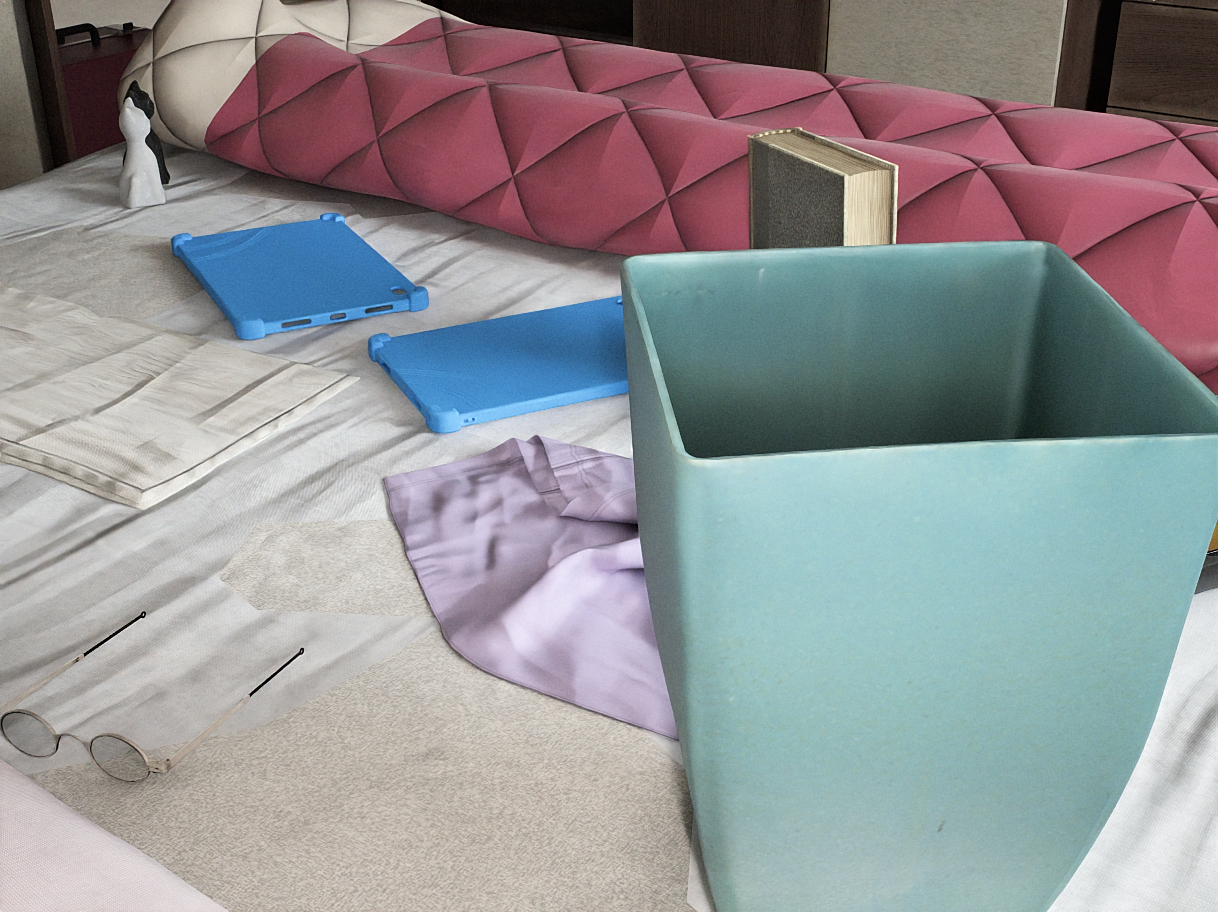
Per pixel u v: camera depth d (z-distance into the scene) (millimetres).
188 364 1268
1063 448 514
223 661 889
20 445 1134
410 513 1039
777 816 593
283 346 1307
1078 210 1236
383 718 837
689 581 532
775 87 1663
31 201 1664
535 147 1520
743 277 683
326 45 1768
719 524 517
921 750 579
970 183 1291
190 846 745
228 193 1696
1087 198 1239
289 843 746
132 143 1628
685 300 686
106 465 1104
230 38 1770
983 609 546
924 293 695
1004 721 575
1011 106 1551
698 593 532
